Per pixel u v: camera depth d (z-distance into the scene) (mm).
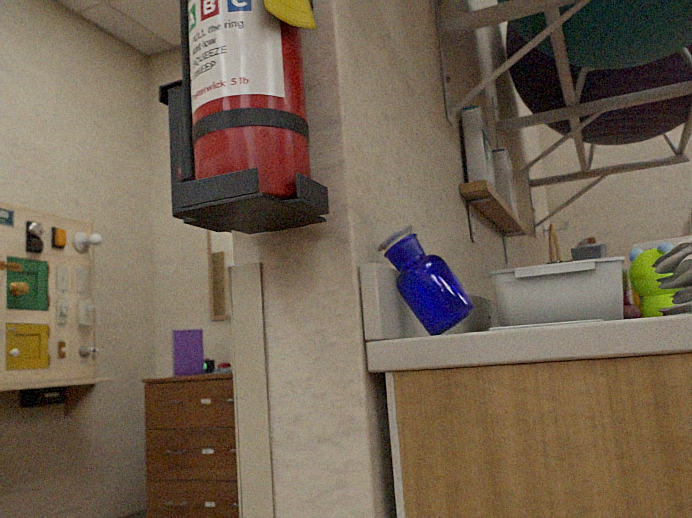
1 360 2741
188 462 3135
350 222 634
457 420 578
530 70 1834
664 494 505
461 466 572
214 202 544
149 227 3951
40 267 2994
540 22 1296
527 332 556
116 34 3854
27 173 3157
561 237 2981
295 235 656
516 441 555
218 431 3087
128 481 3508
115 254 3647
